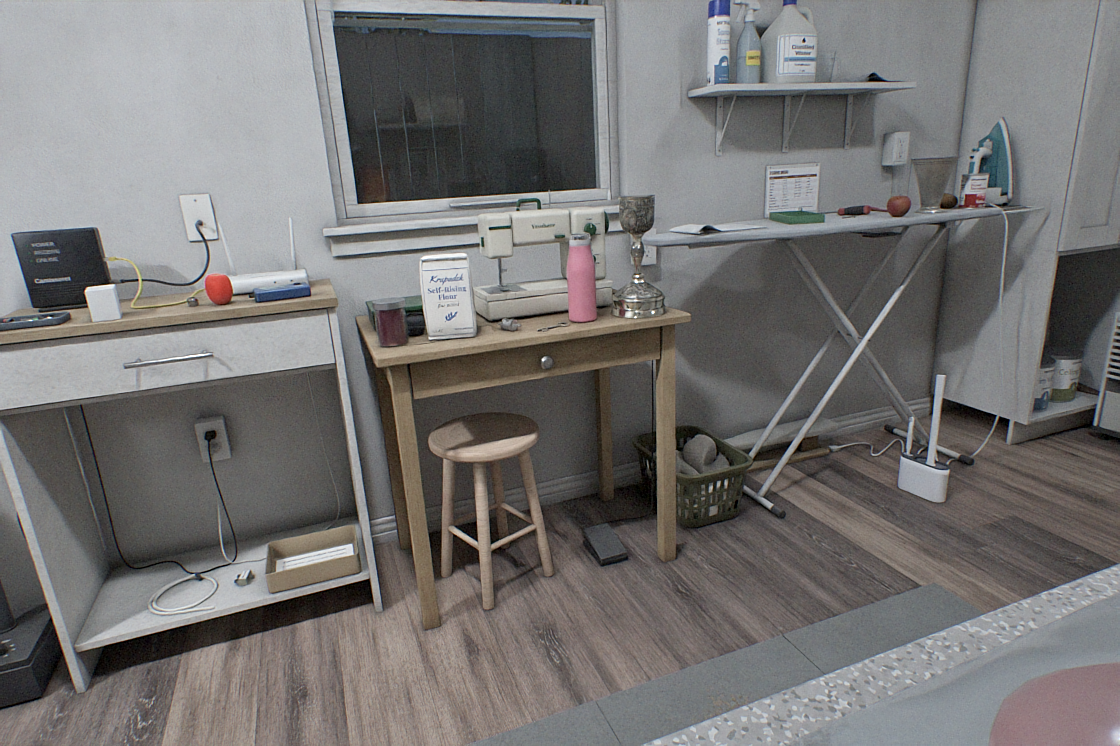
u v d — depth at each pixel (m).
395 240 1.911
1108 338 2.742
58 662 1.679
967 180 2.182
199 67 1.646
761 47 2.134
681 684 1.491
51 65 1.543
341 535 1.898
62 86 1.560
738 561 1.942
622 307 1.727
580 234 1.637
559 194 2.127
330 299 1.538
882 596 1.757
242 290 1.629
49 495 1.552
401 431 1.555
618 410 2.349
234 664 1.636
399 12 1.828
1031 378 2.482
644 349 1.744
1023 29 2.321
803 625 1.665
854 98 2.371
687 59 2.105
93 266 1.567
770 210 2.358
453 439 1.760
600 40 2.048
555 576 1.917
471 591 1.869
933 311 2.789
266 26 1.675
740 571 1.895
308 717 1.462
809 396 2.660
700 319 2.376
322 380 1.949
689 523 2.120
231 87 1.681
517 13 1.940
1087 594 0.321
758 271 2.414
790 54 2.058
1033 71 2.311
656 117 2.117
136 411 1.793
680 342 2.370
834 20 2.261
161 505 1.877
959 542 1.979
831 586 1.809
